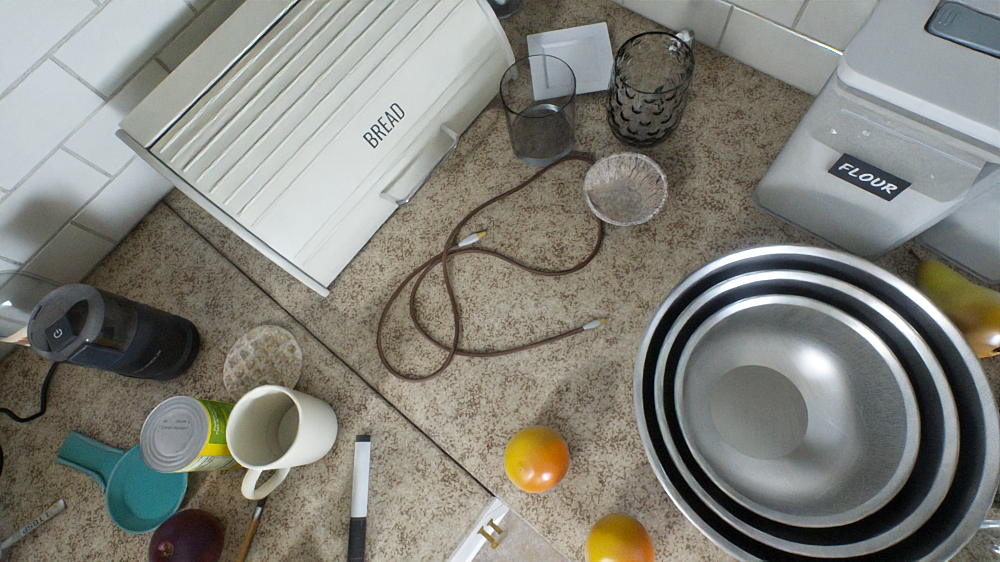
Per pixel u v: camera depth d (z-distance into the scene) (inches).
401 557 21.99
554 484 20.23
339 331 25.72
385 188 25.69
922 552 15.63
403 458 23.30
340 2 23.42
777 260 19.46
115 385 26.49
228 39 23.21
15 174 23.34
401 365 24.71
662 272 24.39
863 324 18.65
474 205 26.94
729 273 20.18
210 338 26.60
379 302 25.92
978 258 21.69
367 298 26.09
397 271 26.34
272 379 24.94
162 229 29.22
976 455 16.35
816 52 24.13
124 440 25.46
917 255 23.02
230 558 22.96
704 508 19.51
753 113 26.39
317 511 23.09
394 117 24.49
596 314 24.19
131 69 24.64
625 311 24.04
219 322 26.82
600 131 27.30
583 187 24.61
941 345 17.63
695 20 27.11
